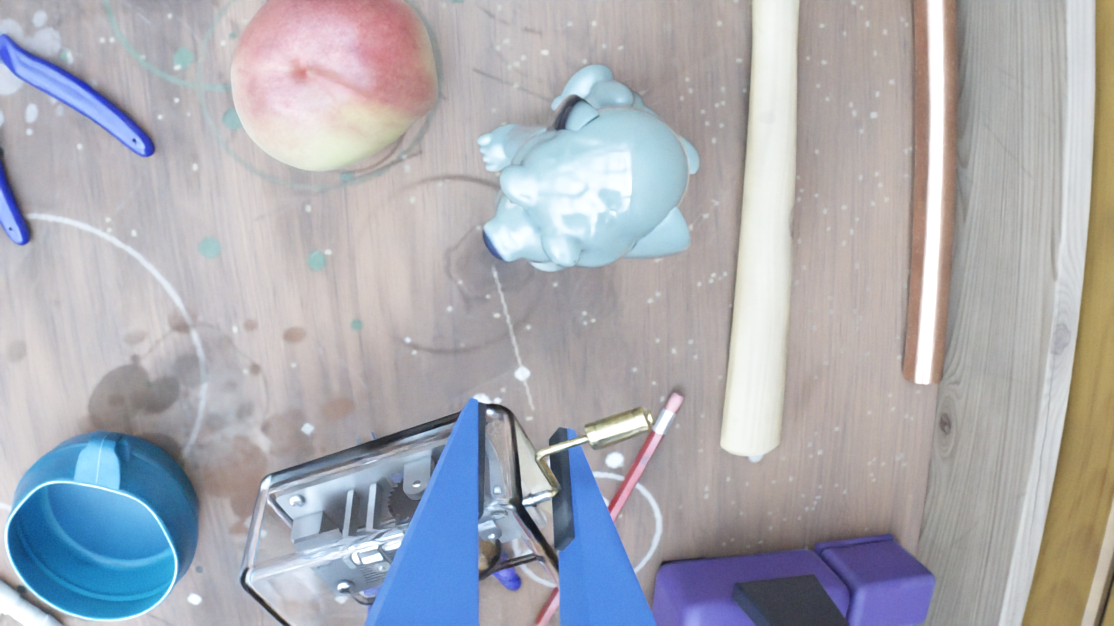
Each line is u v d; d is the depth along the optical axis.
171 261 0.393
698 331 0.448
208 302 0.401
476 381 0.434
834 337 0.463
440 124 0.399
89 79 0.364
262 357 0.412
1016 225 0.403
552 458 0.189
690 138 0.421
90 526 0.416
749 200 0.418
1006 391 0.422
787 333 0.439
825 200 0.442
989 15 0.398
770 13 0.392
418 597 0.137
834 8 0.416
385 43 0.315
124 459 0.375
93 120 0.362
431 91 0.341
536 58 0.398
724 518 0.481
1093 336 0.381
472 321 0.426
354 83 0.316
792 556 0.473
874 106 0.433
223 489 0.426
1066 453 0.405
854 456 0.486
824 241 0.447
